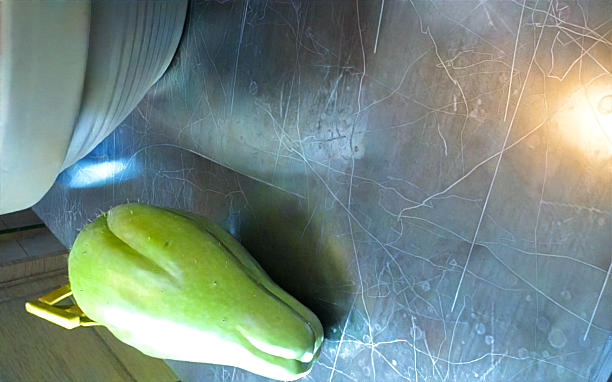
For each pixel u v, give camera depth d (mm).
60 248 2500
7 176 251
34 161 252
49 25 216
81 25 225
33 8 209
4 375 1887
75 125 253
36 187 273
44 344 2063
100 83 263
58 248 2497
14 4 204
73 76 233
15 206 288
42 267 2406
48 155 254
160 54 317
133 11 263
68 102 239
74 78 234
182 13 331
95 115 277
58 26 218
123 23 259
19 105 225
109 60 261
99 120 286
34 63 218
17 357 1976
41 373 1928
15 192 268
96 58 252
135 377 1977
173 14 315
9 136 232
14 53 212
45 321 2182
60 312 1228
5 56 210
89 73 254
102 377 1965
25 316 2187
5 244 2446
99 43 250
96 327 2186
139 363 2046
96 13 242
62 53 224
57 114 239
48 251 2459
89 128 281
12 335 2074
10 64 213
